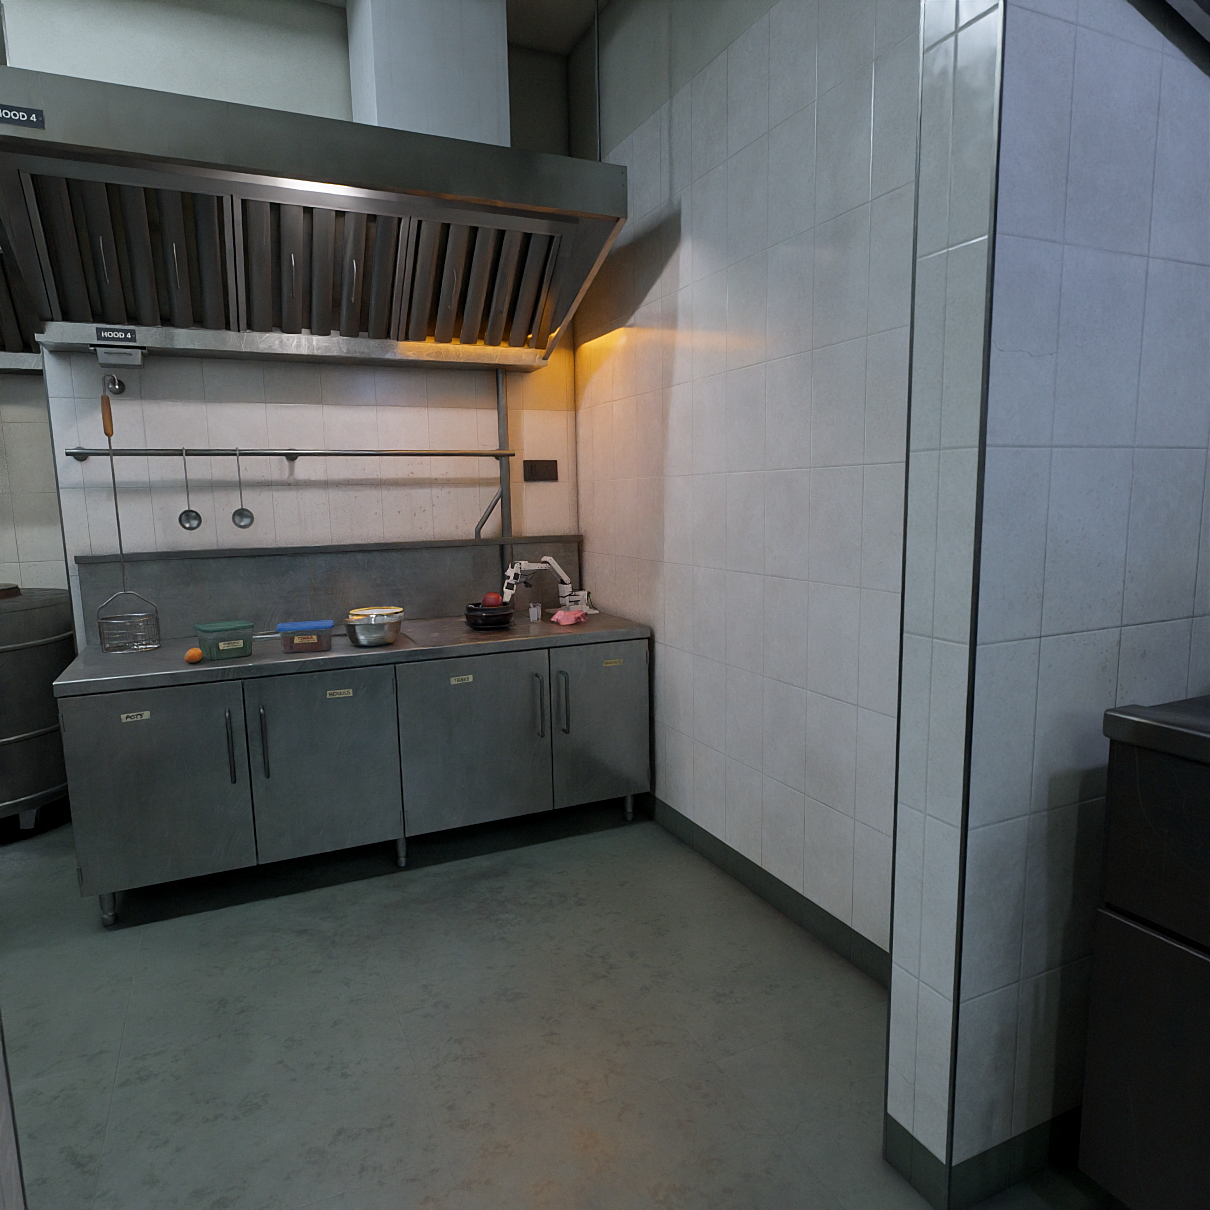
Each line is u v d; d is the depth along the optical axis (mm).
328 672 2577
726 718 2644
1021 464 1260
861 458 1999
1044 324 1243
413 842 3009
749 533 2448
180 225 2485
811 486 2175
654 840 2984
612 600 3355
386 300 2881
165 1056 1872
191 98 2044
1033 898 1402
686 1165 1538
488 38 2742
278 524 3105
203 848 2488
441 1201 1471
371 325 2937
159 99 2017
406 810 2731
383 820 2709
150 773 2402
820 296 2086
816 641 2207
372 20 2590
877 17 1843
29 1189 1515
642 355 2960
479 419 3373
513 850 2924
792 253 2170
